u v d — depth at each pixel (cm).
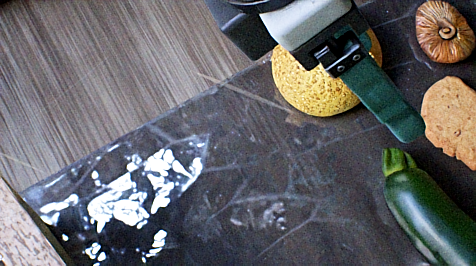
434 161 76.8
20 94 79.8
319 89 75.4
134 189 77.4
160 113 78.8
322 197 76.5
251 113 78.4
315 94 75.5
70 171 78.0
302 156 77.4
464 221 72.1
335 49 56.4
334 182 76.7
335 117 78.0
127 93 79.4
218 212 76.6
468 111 77.0
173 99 79.1
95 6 81.4
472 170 76.5
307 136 77.8
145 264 75.8
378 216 75.9
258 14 56.1
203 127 78.3
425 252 72.6
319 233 75.8
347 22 55.2
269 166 77.3
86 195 77.4
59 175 77.9
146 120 78.7
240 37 56.9
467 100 77.2
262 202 76.6
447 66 78.6
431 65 78.7
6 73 80.3
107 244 76.4
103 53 80.3
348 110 78.1
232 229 76.2
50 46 80.7
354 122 77.9
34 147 78.6
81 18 81.2
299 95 76.0
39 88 79.8
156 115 78.8
